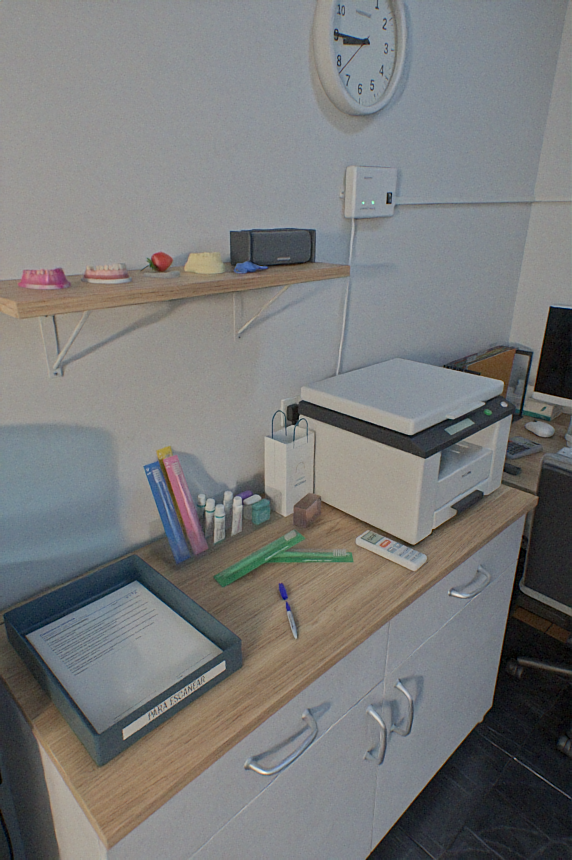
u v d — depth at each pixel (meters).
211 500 1.232
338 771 1.124
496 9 1.603
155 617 1.021
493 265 2.001
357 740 1.147
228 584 1.119
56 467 1.058
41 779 0.907
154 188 1.042
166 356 1.158
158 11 0.965
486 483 1.416
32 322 0.956
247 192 1.187
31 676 0.909
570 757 1.674
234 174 1.153
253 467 1.431
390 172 1.432
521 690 1.890
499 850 1.441
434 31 1.452
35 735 0.835
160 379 1.163
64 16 0.872
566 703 1.847
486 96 1.686
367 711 1.138
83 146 0.938
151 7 0.955
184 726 0.822
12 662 0.936
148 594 1.079
